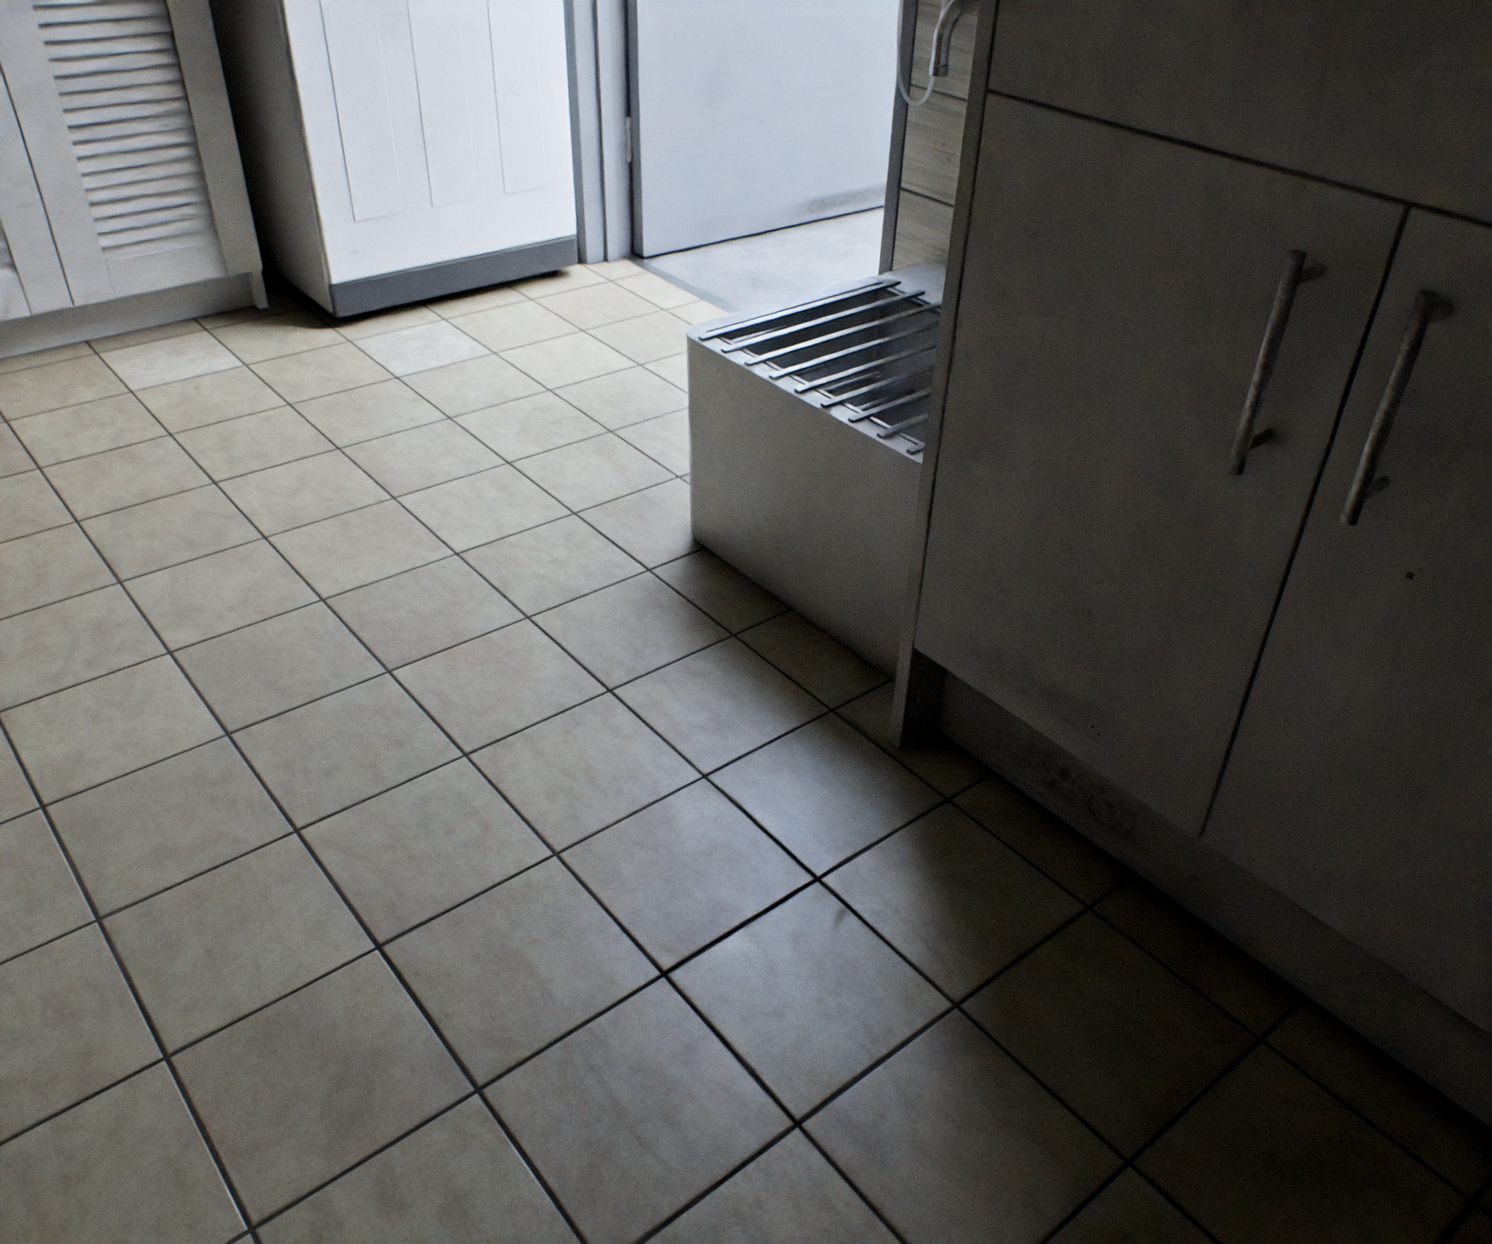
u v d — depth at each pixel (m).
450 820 1.363
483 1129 1.066
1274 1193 1.045
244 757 1.437
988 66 1.052
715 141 2.806
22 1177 1.019
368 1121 1.069
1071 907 1.292
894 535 1.481
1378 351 0.878
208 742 1.456
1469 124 0.785
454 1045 1.132
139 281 2.330
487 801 1.388
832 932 1.252
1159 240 0.981
